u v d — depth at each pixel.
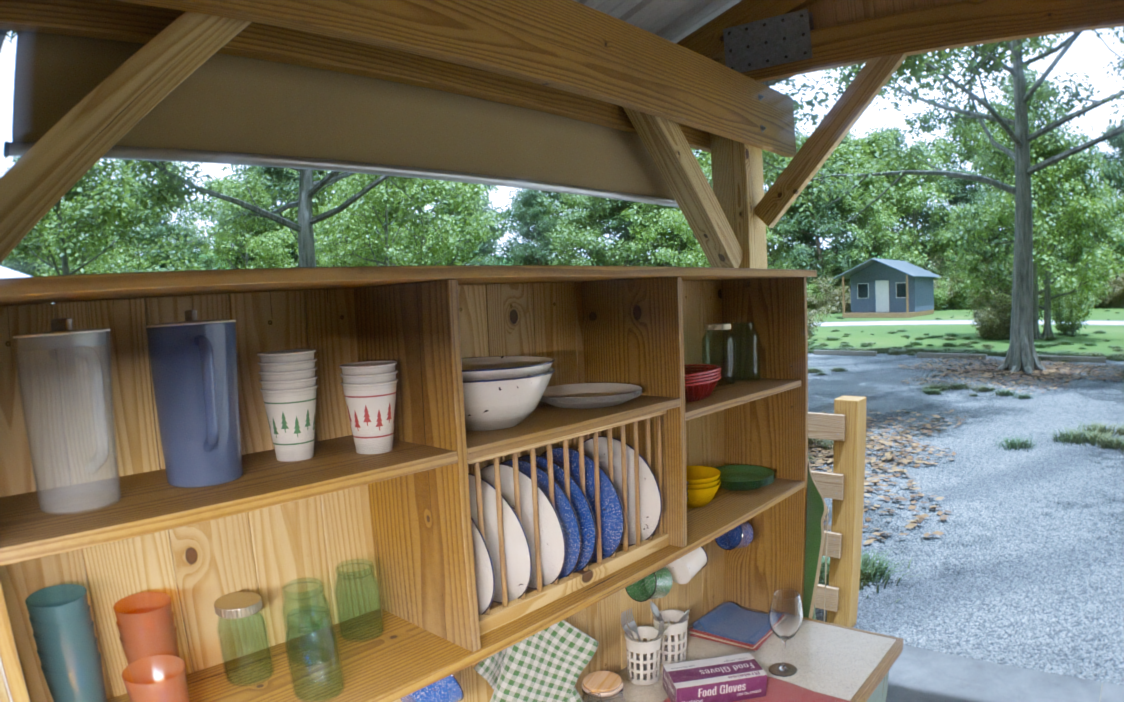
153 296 0.980
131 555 0.972
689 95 2.095
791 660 1.867
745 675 1.694
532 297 1.595
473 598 1.128
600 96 1.801
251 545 1.122
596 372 1.707
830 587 3.824
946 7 1.940
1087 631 3.335
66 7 1.009
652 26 2.535
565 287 1.674
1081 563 4.235
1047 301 22.679
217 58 1.272
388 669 1.073
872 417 10.234
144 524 0.749
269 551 1.146
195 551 1.049
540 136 1.949
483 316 1.491
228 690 0.987
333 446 1.161
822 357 19.536
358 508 1.278
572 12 1.697
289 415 1.039
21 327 0.851
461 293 1.445
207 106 1.266
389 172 1.581
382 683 1.029
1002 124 12.895
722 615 2.132
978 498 5.955
